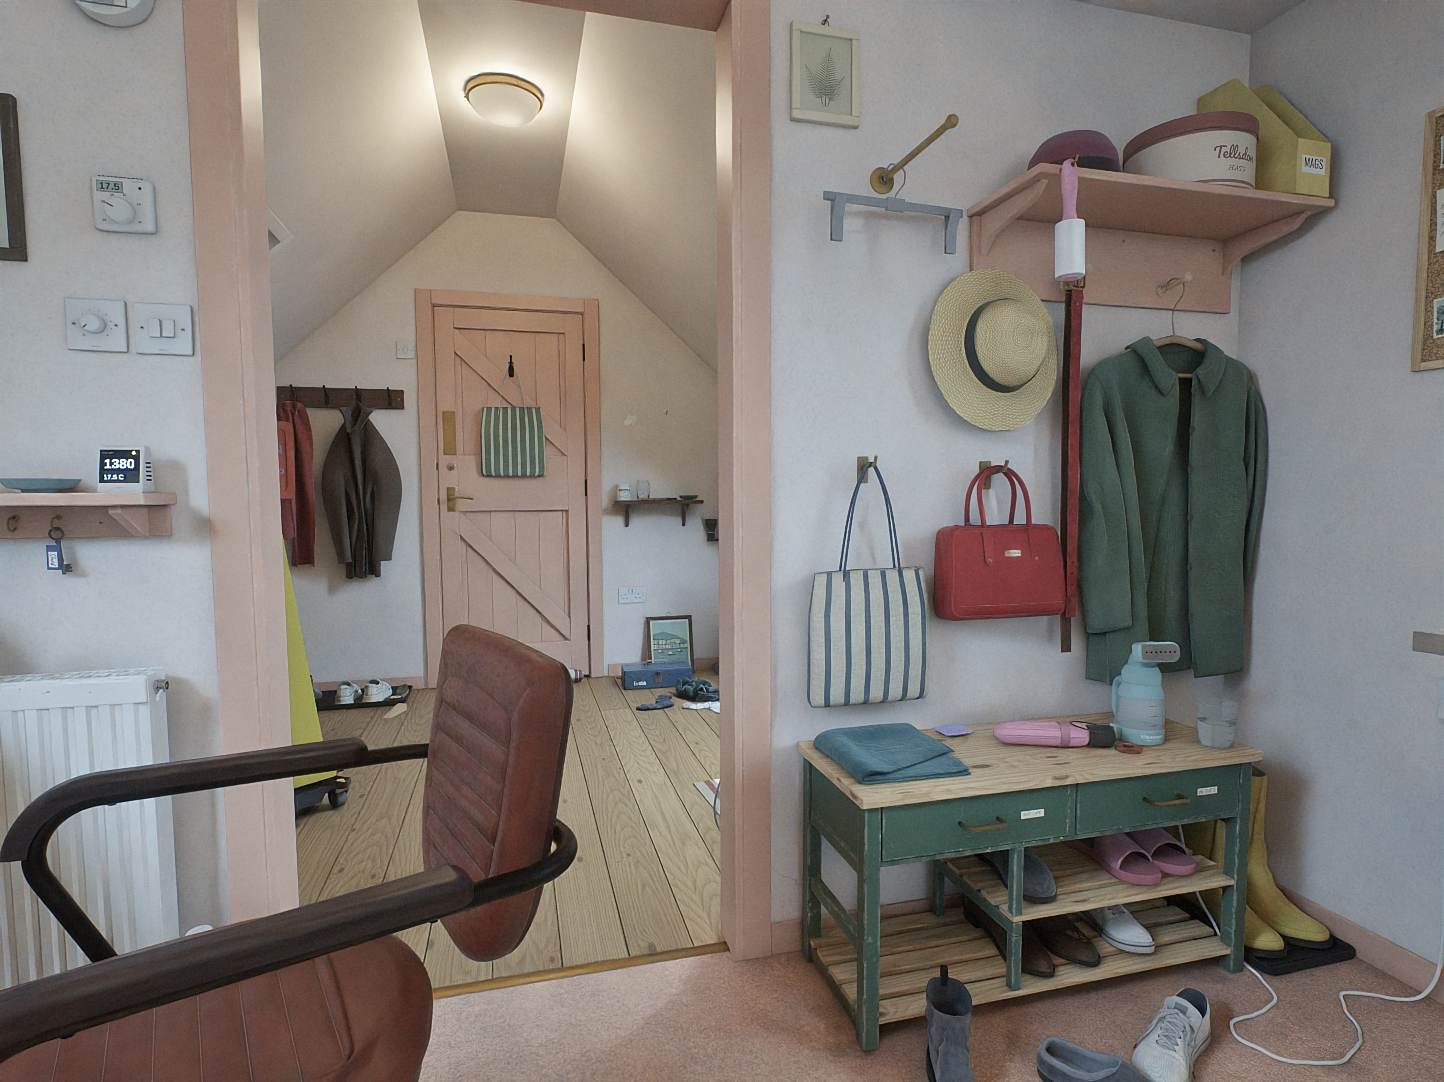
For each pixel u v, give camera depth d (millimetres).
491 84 2762
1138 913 1812
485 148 3342
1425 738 1599
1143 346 1817
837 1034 1493
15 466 1326
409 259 4025
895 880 1833
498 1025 1524
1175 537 1898
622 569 4427
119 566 1376
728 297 1652
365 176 2999
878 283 1719
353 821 2482
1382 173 1652
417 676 4165
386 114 2743
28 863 954
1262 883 1856
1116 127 1852
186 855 1435
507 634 4306
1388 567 1659
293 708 2493
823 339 1694
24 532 1324
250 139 1411
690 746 3201
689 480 4494
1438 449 1564
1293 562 1861
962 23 1729
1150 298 1888
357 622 4078
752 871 1720
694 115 2459
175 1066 773
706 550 4550
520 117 2885
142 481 1312
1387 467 1656
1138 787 1572
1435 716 1580
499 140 3267
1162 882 1649
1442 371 1554
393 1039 833
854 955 1654
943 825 1458
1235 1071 1393
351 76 2404
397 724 3530
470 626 1120
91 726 1299
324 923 664
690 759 3044
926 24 1707
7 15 1281
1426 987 1599
